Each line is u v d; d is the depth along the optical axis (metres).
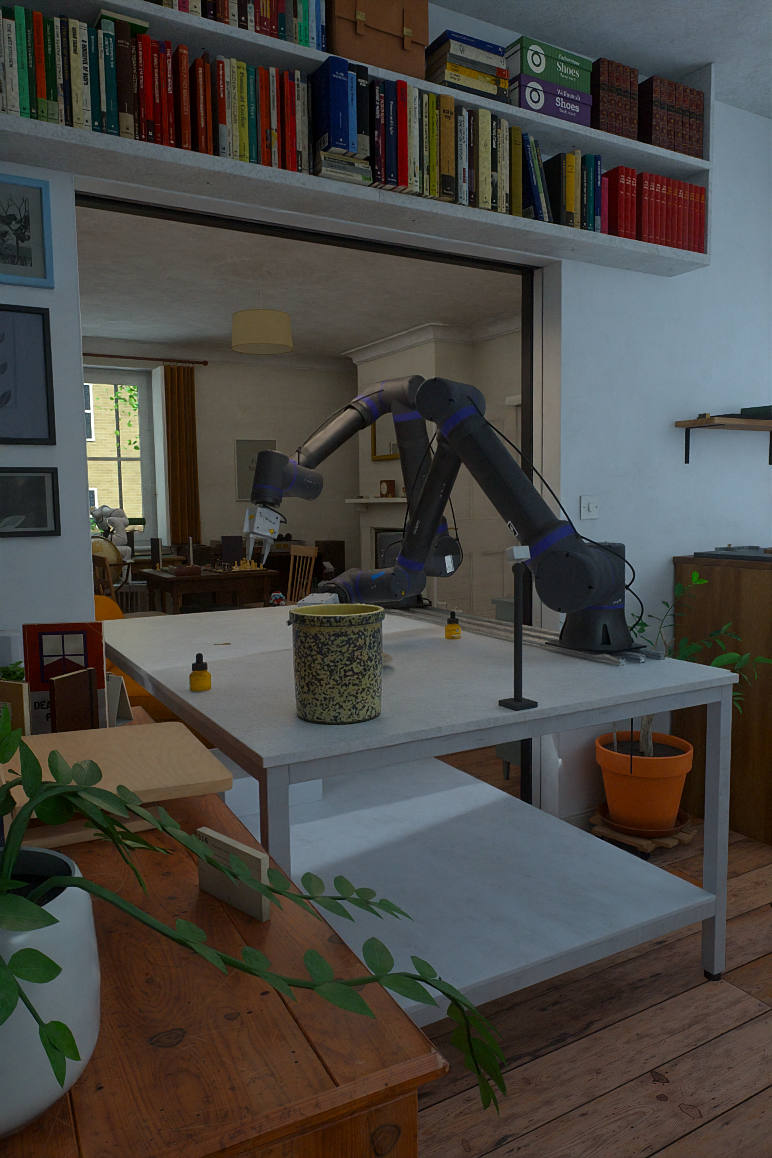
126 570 6.825
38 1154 0.608
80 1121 0.640
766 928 2.353
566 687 1.917
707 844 2.086
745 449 3.366
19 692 1.448
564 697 1.822
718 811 2.051
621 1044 1.865
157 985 0.819
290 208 2.292
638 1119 1.640
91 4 1.879
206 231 4.551
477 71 2.390
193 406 7.862
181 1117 0.643
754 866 2.746
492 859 2.296
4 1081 0.587
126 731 1.449
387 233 2.501
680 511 3.202
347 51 2.179
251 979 0.827
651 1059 1.814
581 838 2.428
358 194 2.217
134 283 5.607
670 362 3.111
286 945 0.889
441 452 2.427
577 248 2.700
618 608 2.259
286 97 2.100
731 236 3.226
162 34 2.004
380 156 2.201
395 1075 0.693
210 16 1.998
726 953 2.228
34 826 1.228
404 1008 1.631
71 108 1.859
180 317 6.658
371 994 0.798
